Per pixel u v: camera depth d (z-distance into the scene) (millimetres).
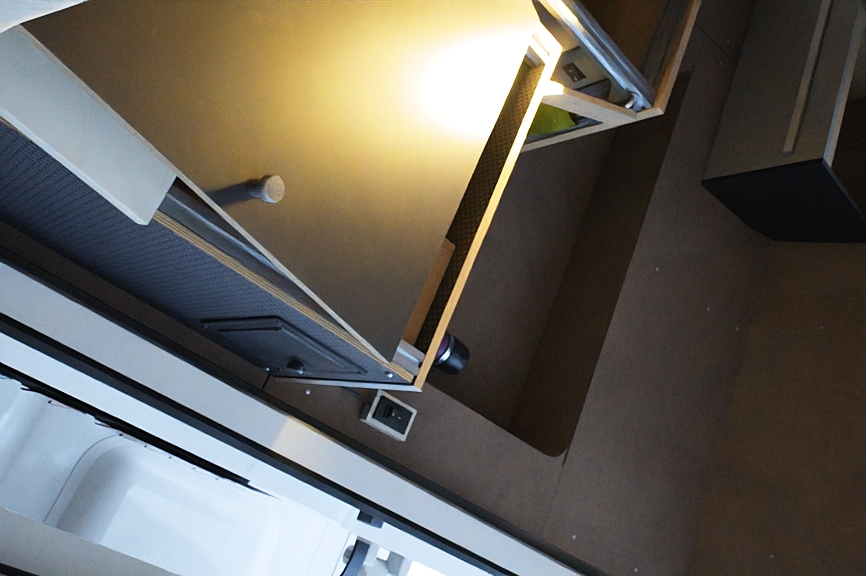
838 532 1616
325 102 787
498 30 1047
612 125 1360
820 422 1753
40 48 550
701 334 1886
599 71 1286
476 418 1501
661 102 1281
